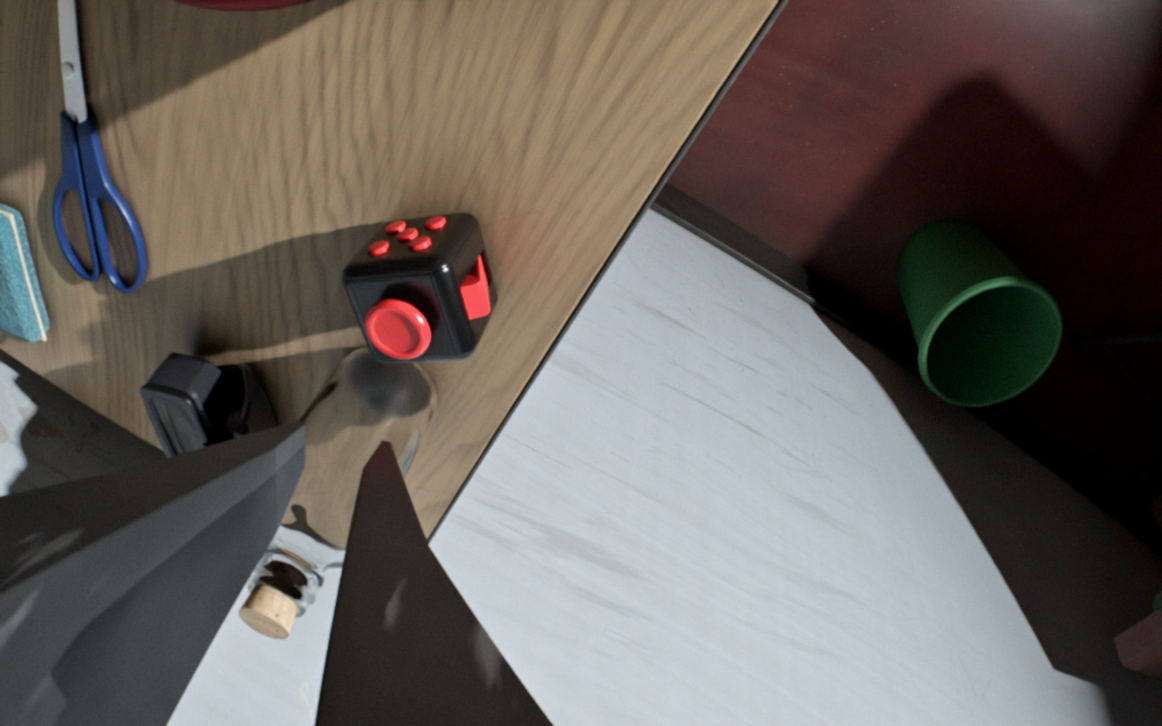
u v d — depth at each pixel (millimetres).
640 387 565
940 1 690
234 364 234
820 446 649
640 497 472
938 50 731
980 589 620
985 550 685
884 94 785
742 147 871
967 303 941
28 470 258
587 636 368
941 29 712
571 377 529
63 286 223
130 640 59
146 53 157
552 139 163
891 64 757
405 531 76
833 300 936
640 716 345
